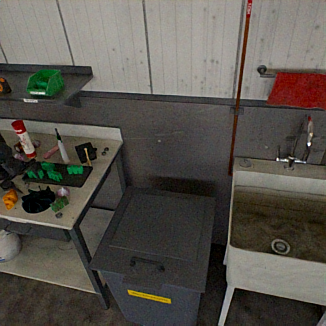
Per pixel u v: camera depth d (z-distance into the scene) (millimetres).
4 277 2017
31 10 1326
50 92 1257
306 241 1470
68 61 1449
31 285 1957
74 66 1450
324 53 1141
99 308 1806
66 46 1399
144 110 1525
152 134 1614
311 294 1205
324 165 1466
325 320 1348
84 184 1404
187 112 1468
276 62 1207
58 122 1723
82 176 1446
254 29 1148
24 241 1965
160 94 1441
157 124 1562
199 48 1249
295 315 1701
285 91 1183
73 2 1256
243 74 1273
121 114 1579
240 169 1478
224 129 1478
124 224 1464
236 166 1498
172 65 1328
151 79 1399
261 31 1146
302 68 1197
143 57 1338
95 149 1598
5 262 1844
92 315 1775
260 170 1462
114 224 1479
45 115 1723
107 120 1630
